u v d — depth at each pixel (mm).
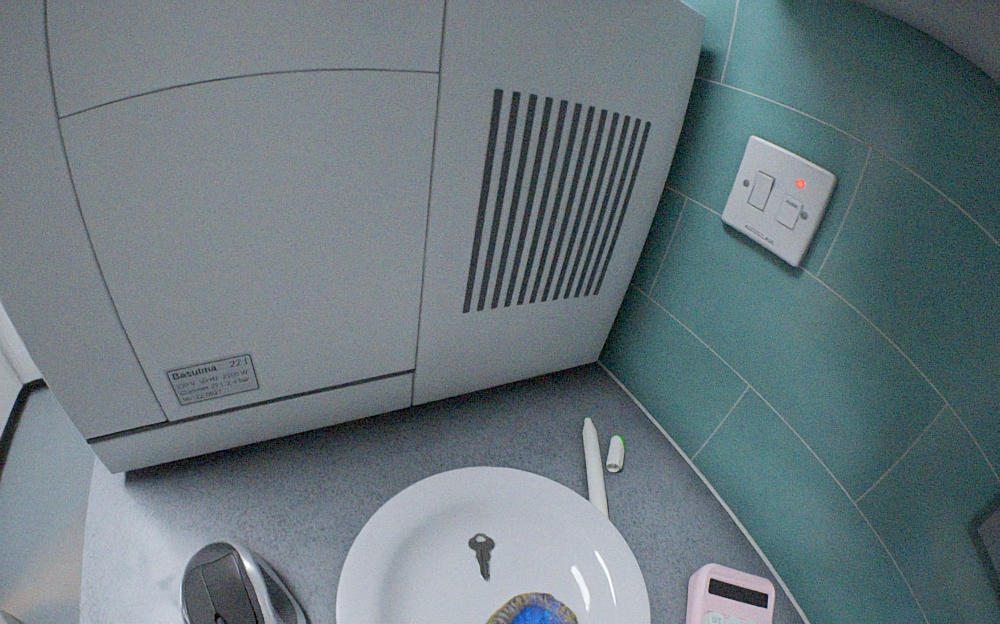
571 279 354
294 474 347
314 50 164
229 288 243
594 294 381
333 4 148
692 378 360
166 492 317
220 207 206
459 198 260
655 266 374
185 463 342
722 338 317
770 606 235
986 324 74
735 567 286
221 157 186
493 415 415
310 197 224
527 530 308
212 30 136
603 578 265
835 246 189
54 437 1373
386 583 260
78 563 1012
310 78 174
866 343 181
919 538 132
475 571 285
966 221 73
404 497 304
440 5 164
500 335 372
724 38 201
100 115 140
